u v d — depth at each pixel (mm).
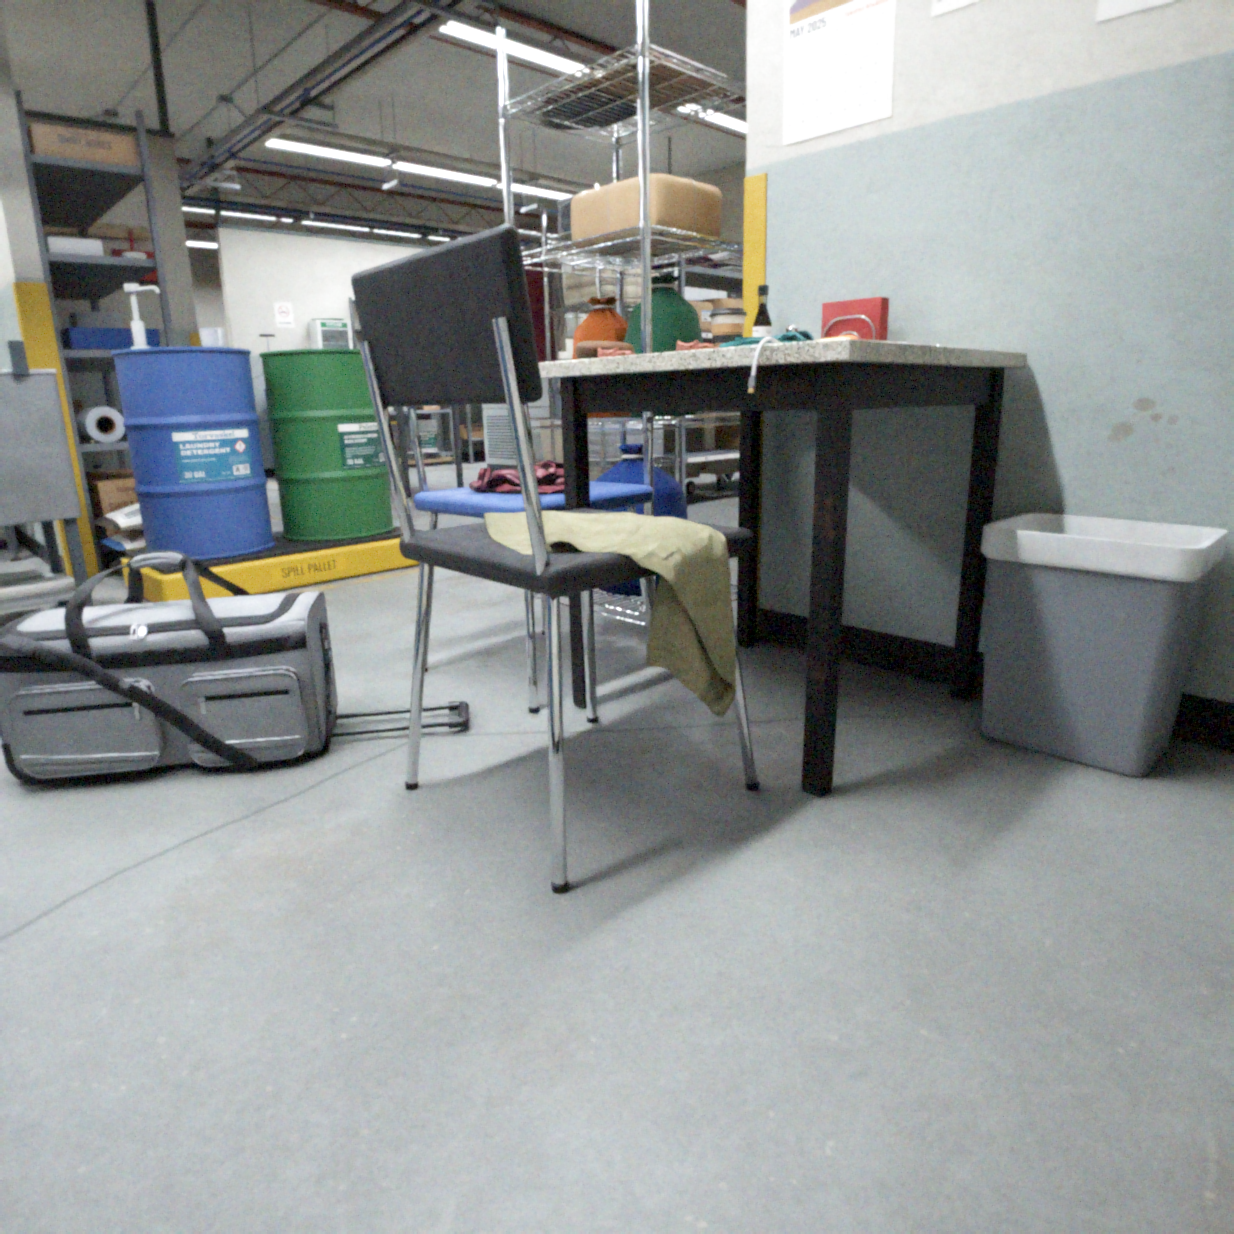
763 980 925
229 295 7578
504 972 951
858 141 1737
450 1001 905
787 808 1316
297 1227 647
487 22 3918
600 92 2029
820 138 1799
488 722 1707
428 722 1715
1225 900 1031
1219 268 1328
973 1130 720
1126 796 1313
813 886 1103
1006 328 1602
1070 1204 645
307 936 1023
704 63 5996
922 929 1004
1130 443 1484
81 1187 679
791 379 1232
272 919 1058
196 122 6473
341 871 1168
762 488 2120
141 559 1488
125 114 6522
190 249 11319
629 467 2233
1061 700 1429
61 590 2553
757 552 2115
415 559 1279
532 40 4941
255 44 5388
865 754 1505
